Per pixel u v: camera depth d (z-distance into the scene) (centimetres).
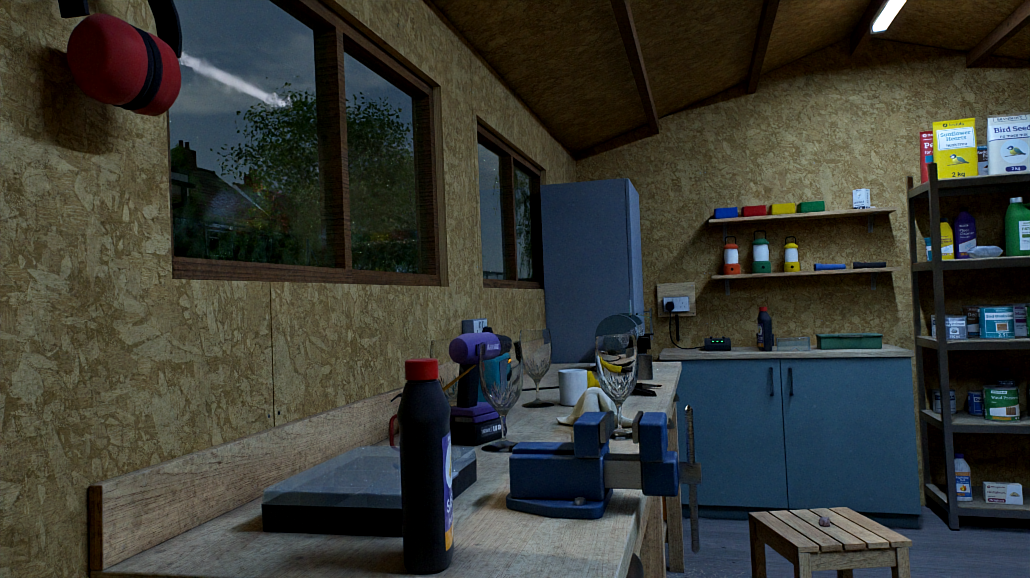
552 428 167.3
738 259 424.1
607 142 444.8
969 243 385.2
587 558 83.2
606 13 266.0
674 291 430.9
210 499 105.3
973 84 394.5
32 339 81.6
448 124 220.3
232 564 86.6
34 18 84.0
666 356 387.8
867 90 407.6
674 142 434.4
